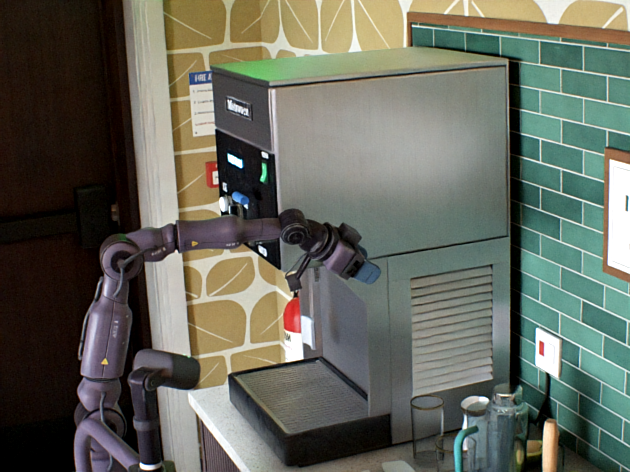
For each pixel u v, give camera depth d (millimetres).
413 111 2133
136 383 1373
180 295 3800
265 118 2062
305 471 2210
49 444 4117
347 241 1926
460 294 2267
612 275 1990
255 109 2110
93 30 3846
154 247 1815
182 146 3708
